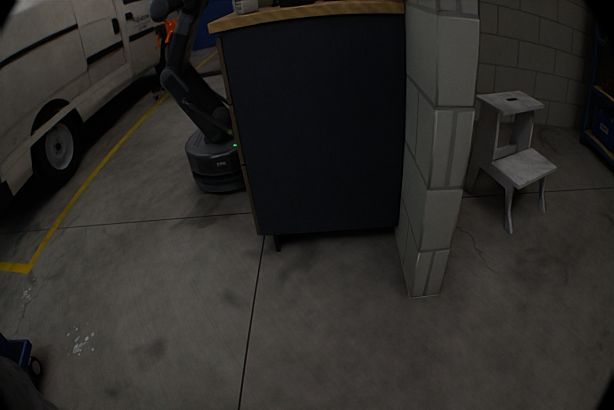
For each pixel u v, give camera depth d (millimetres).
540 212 1333
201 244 1482
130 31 3151
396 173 1141
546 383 719
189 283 1303
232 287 1266
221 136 1656
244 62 926
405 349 969
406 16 803
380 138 1064
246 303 1199
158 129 2769
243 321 1137
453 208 876
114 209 1829
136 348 1061
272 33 871
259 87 976
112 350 1051
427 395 830
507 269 1124
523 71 1856
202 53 5800
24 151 1702
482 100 1209
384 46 877
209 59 5068
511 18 1631
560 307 914
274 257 1368
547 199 1398
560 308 911
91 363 996
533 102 1188
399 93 964
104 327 1138
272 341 1063
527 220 1310
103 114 3817
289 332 1084
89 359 1010
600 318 796
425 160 843
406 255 1161
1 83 1323
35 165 1929
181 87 1472
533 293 1004
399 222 1272
